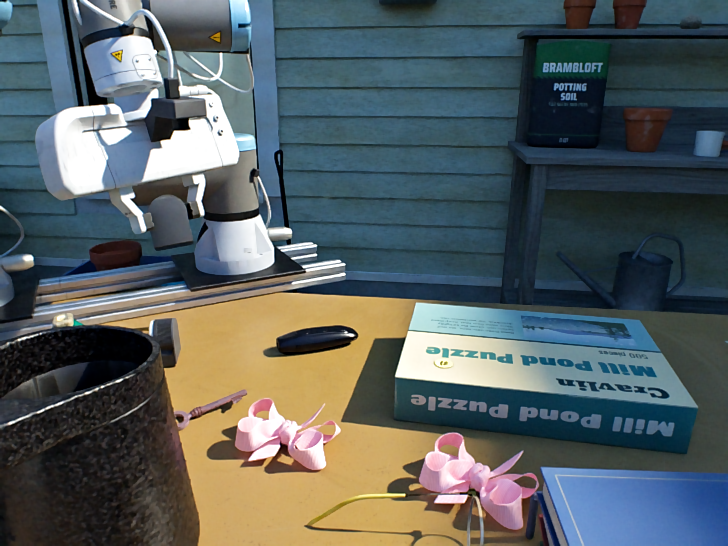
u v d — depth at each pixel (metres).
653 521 0.298
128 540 0.307
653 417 0.474
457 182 2.273
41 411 0.256
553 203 2.251
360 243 2.418
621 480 0.330
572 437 0.497
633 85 2.049
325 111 2.243
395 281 2.440
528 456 0.479
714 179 1.665
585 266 2.318
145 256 2.360
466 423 0.516
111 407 0.287
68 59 2.313
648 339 0.588
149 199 0.781
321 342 0.661
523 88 2.020
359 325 0.741
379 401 0.564
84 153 0.471
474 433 0.511
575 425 0.493
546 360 0.544
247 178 0.814
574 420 0.491
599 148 1.907
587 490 0.322
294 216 2.418
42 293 0.814
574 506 0.310
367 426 0.522
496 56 2.090
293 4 2.126
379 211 2.360
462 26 2.072
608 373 0.519
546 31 1.857
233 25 0.599
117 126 0.494
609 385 0.498
